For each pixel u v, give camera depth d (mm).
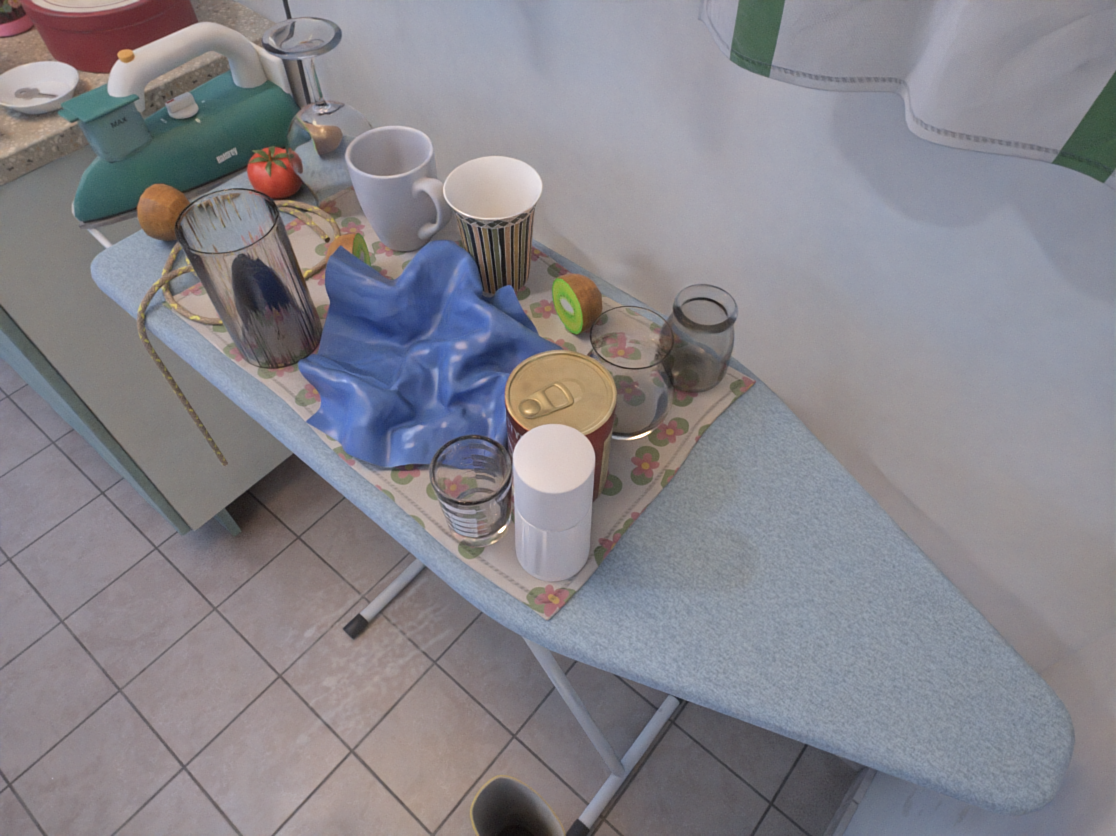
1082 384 591
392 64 911
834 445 821
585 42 698
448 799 1260
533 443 480
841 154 600
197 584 1481
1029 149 419
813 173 627
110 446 1182
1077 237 525
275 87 877
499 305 702
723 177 691
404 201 717
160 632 1425
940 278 612
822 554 586
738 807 1256
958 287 607
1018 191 531
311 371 628
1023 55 384
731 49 481
